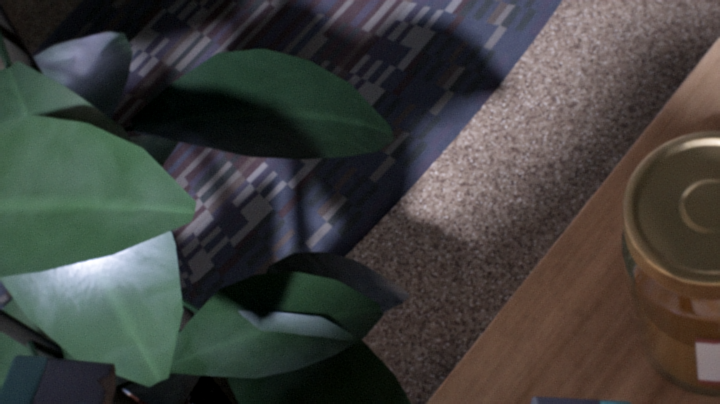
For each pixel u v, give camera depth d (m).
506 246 1.591
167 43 1.839
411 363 1.548
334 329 1.049
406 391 1.534
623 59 1.675
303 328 1.049
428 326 1.565
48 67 0.962
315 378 1.046
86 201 0.684
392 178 1.662
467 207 1.626
